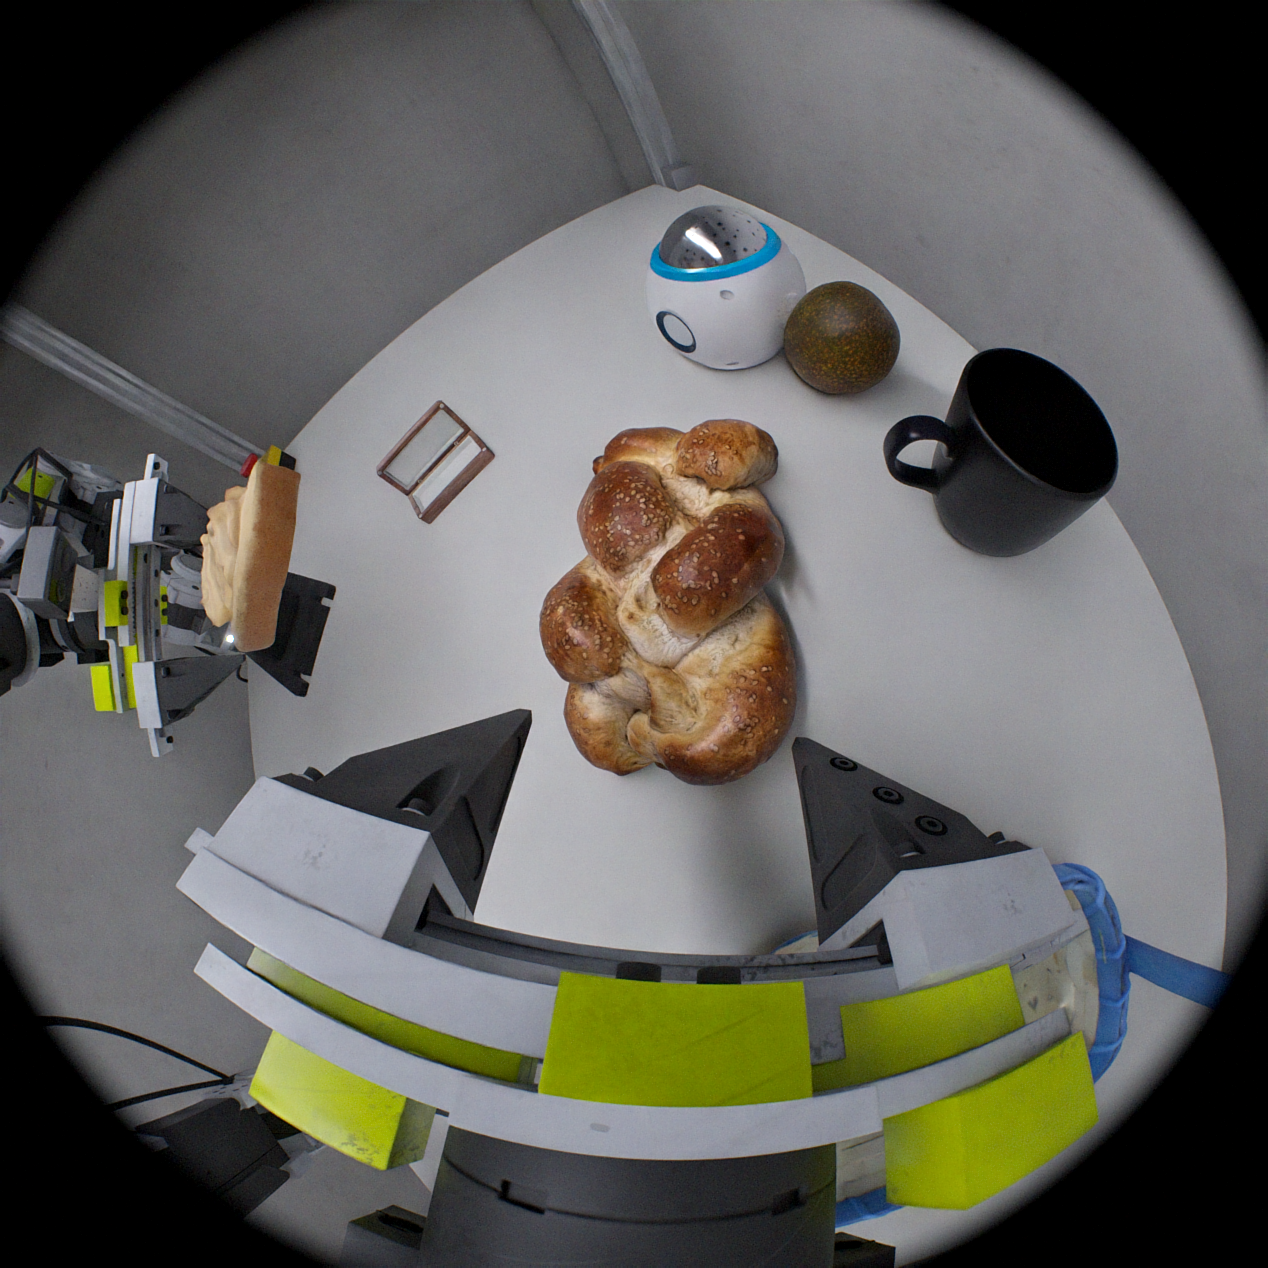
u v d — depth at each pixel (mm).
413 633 332
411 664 325
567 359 351
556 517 306
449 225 729
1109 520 160
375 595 363
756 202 466
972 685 185
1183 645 180
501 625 300
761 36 143
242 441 512
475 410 378
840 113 198
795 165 329
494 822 99
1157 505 175
